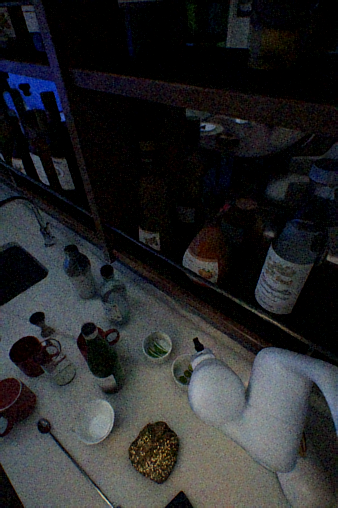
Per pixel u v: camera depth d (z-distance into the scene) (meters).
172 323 0.887
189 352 0.811
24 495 0.587
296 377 0.325
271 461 0.305
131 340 0.847
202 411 0.329
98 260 1.120
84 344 0.798
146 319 0.902
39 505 0.574
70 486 0.595
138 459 0.602
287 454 0.305
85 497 0.580
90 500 0.577
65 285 1.026
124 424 0.679
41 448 0.648
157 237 0.590
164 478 0.583
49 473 0.613
